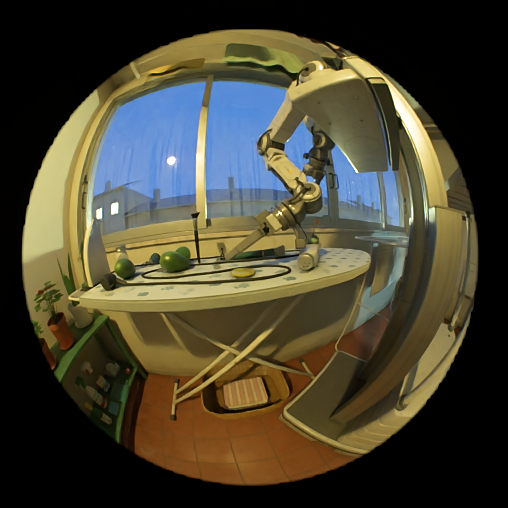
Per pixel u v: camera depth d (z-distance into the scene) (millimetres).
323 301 799
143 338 584
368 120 124
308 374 644
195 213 399
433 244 87
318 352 882
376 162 298
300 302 752
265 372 750
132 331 560
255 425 371
